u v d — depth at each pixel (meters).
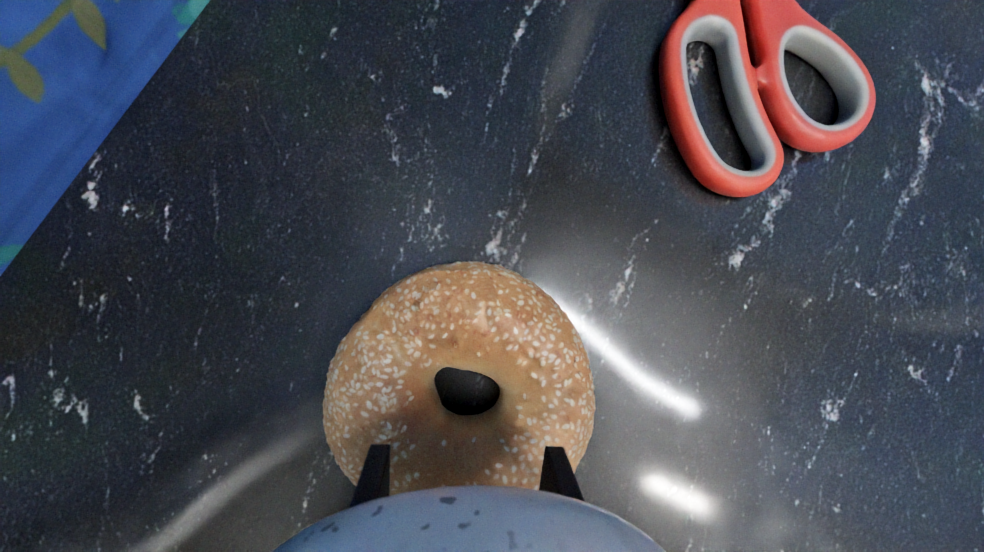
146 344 0.134
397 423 0.110
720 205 0.145
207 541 0.130
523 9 0.148
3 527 0.128
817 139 0.138
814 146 0.140
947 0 0.154
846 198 0.147
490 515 0.050
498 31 0.147
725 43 0.141
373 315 0.117
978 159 0.150
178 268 0.136
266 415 0.134
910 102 0.151
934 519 0.140
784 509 0.138
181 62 0.141
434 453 0.111
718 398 0.140
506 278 0.120
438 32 0.146
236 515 0.131
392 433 0.109
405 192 0.141
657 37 0.149
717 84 0.148
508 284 0.118
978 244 0.148
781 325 0.143
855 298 0.144
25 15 0.104
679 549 0.136
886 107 0.150
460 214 0.141
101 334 0.134
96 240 0.136
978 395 0.144
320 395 0.135
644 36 0.149
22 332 0.133
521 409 0.115
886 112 0.150
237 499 0.131
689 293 0.142
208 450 0.132
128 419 0.132
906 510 0.140
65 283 0.134
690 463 0.138
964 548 0.139
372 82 0.143
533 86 0.146
